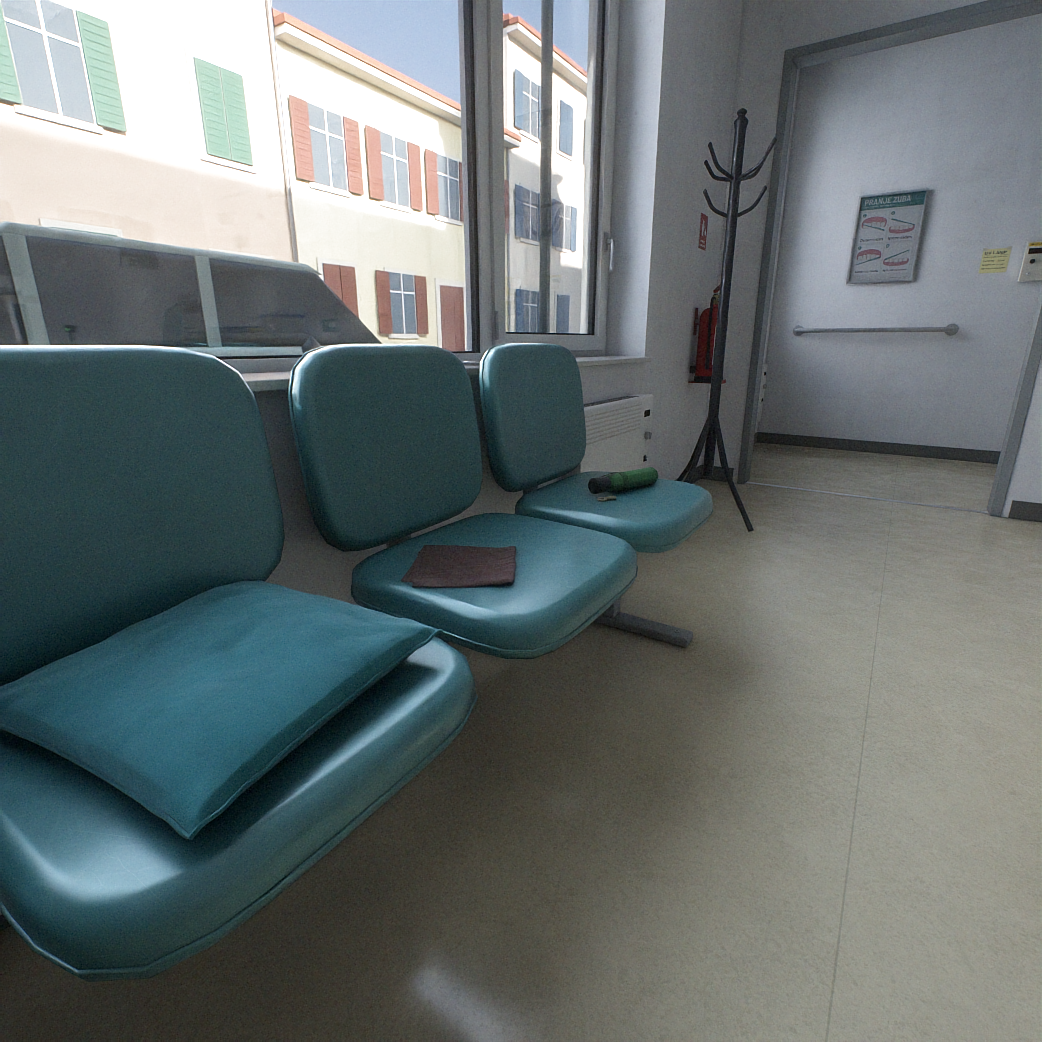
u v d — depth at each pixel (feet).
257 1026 2.387
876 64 12.836
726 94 9.570
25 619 2.234
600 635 5.560
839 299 14.294
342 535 3.451
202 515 2.779
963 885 3.011
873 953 2.676
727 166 10.210
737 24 9.479
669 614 5.990
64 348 2.351
